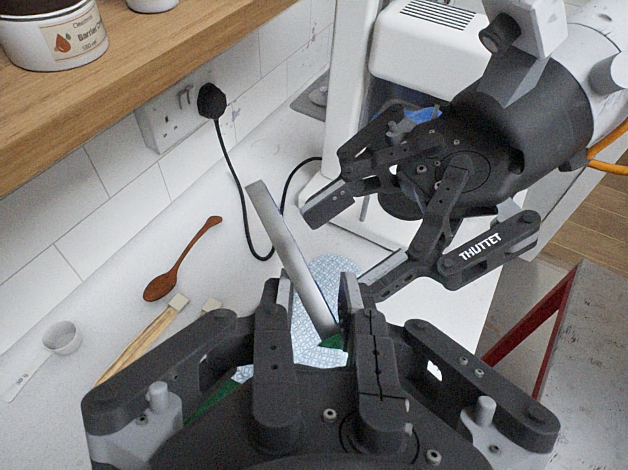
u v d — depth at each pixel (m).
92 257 0.615
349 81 0.576
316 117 0.910
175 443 0.095
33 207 0.493
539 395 0.549
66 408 0.508
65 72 0.300
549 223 1.657
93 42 0.303
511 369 1.528
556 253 1.890
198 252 0.667
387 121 0.281
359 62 0.548
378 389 0.106
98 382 0.530
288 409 0.097
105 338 0.567
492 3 0.192
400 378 0.154
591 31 0.222
